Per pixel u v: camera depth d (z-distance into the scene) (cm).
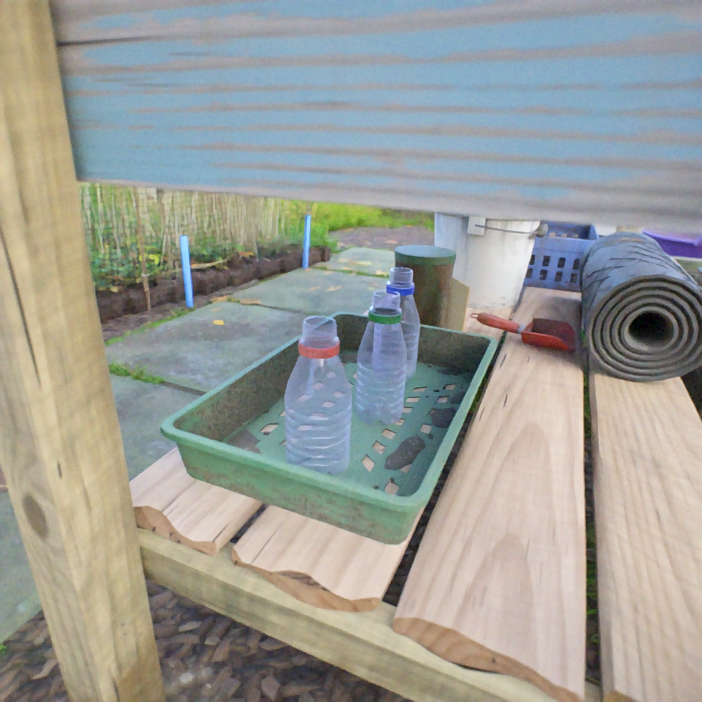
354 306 173.6
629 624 32.0
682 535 39.8
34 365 27.9
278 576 35.0
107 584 36.3
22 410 29.0
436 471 37.7
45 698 49.0
